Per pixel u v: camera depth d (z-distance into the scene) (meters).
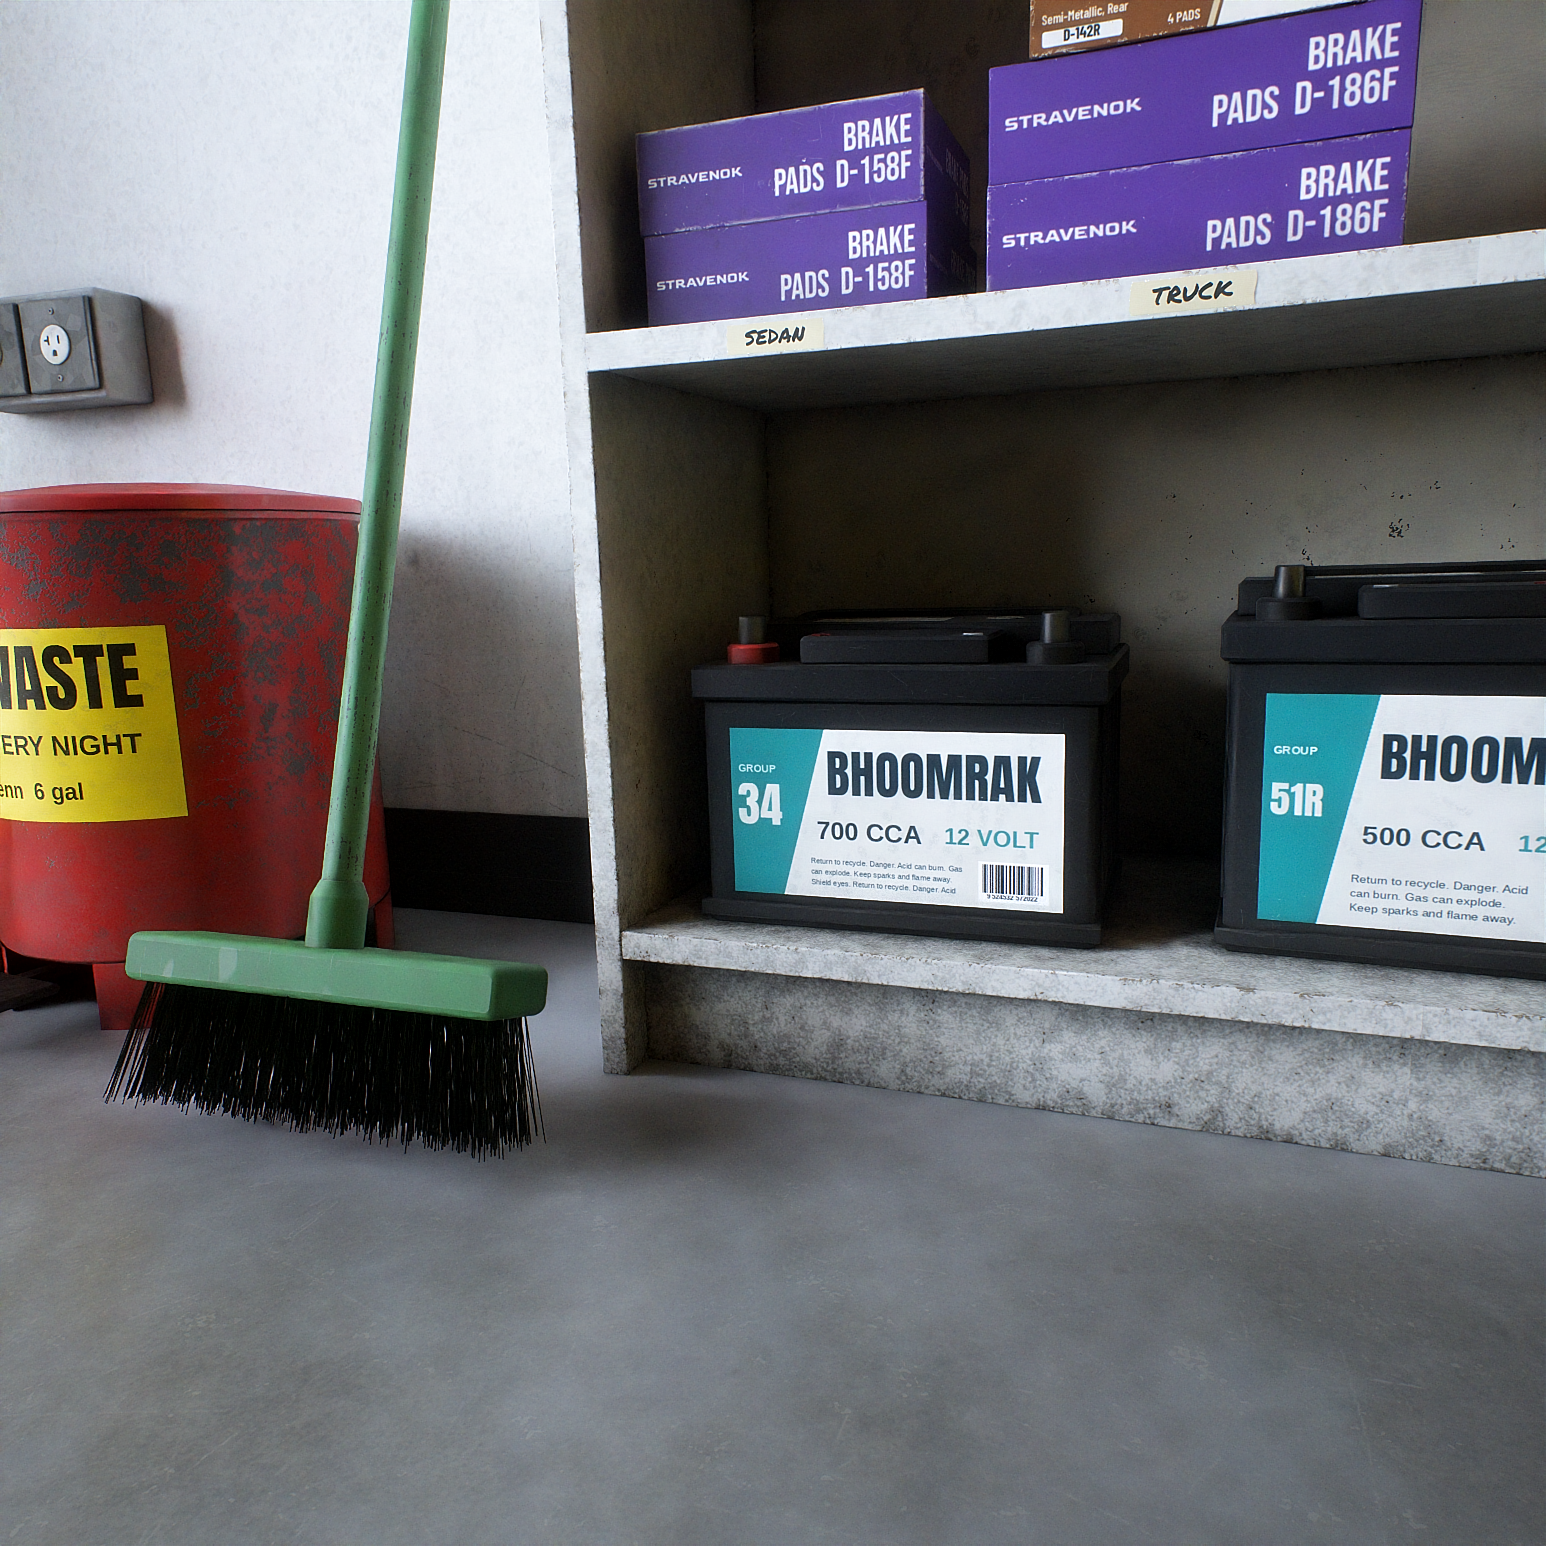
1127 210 0.640
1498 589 0.642
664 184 0.728
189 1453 0.485
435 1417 0.499
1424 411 0.840
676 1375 0.518
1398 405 0.845
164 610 0.885
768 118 0.701
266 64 1.114
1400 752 0.668
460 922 1.172
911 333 0.660
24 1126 0.773
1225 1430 0.479
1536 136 0.793
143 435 1.239
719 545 0.925
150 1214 0.663
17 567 0.871
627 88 0.767
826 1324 0.549
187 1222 0.653
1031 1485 0.453
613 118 0.751
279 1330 0.559
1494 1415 0.485
